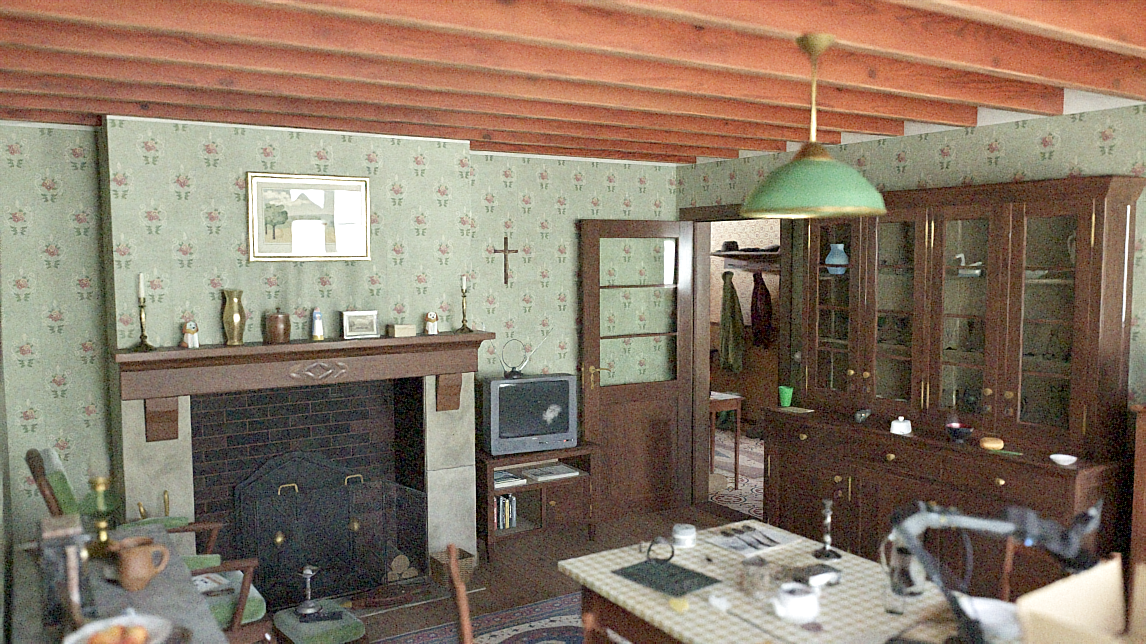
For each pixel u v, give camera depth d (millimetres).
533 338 5814
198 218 4234
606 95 3701
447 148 4890
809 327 4991
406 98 3681
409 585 4698
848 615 2587
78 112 3829
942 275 4261
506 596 4713
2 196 4211
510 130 4445
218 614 3464
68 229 4365
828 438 4609
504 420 5250
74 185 4366
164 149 4136
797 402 5133
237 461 4839
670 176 6328
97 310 4456
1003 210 3983
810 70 3140
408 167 4777
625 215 6142
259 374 4357
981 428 4124
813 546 3195
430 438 4925
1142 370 3771
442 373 4879
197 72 3250
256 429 4882
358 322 4583
